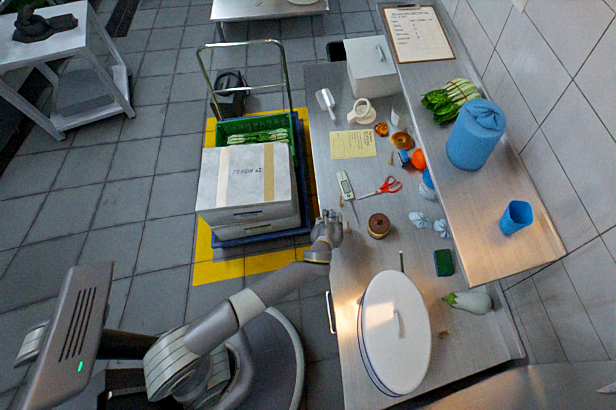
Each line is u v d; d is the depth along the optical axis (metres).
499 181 1.036
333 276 1.272
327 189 1.512
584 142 0.796
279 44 2.056
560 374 0.746
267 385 1.428
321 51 3.229
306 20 3.490
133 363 1.610
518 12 1.013
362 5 3.752
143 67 2.836
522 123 1.041
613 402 0.477
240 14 2.959
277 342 1.530
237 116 2.505
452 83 1.211
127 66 2.699
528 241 0.917
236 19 2.949
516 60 1.046
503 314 1.178
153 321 1.716
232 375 1.103
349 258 1.325
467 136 0.942
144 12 3.289
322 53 3.214
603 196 0.746
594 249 0.779
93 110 2.340
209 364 0.918
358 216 1.447
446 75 1.309
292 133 2.244
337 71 1.986
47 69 2.358
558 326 0.924
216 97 2.395
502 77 1.130
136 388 0.870
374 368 0.939
